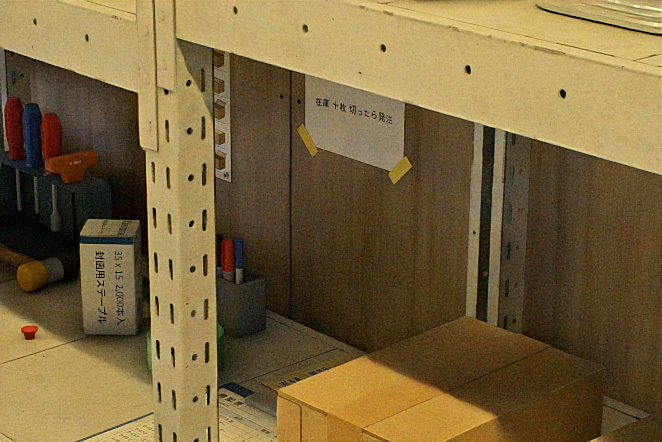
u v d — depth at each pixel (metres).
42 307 2.557
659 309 2.060
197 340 1.779
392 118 2.344
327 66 1.493
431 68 1.396
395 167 2.361
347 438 1.693
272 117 2.544
